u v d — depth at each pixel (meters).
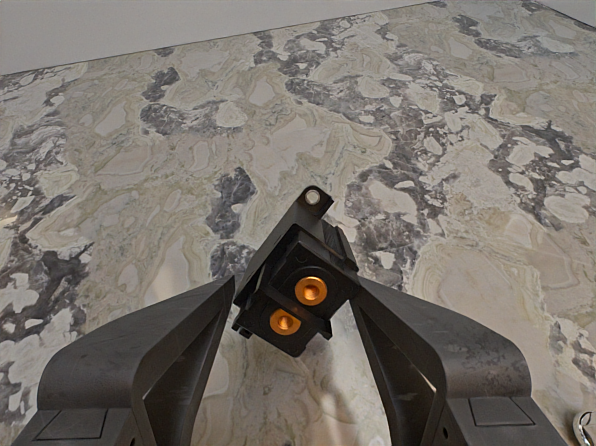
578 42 0.494
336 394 0.206
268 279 0.121
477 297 0.244
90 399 0.064
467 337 0.076
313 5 0.547
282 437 0.192
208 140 0.370
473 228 0.283
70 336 0.234
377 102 0.408
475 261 0.263
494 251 0.268
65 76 0.472
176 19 0.497
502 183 0.316
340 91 0.427
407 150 0.350
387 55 0.485
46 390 0.064
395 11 0.588
